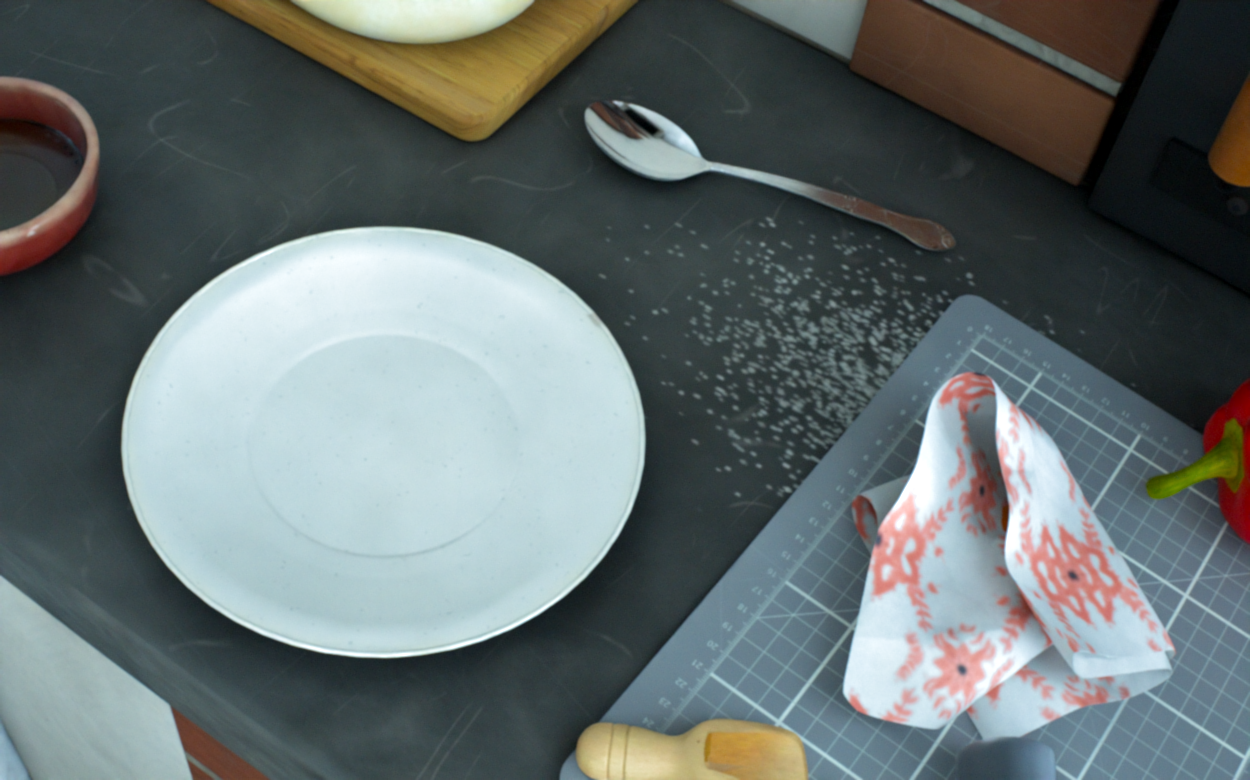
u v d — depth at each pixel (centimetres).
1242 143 58.2
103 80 71.2
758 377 64.5
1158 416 65.3
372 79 71.7
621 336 65.0
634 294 66.5
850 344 66.2
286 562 55.4
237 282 62.1
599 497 57.8
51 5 74.1
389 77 71.2
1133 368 67.2
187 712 56.2
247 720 53.0
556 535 57.0
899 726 55.0
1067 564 57.1
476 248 64.6
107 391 60.4
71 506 57.0
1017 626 55.0
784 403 63.8
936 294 68.6
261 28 74.0
